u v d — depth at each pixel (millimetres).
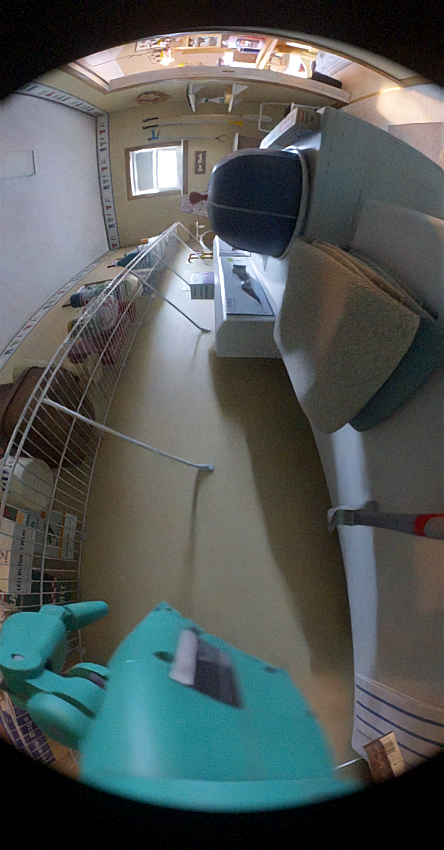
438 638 111
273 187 292
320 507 539
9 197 468
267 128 1011
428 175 171
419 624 152
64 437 433
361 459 361
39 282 1100
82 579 386
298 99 543
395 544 250
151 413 682
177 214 1878
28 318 1079
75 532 452
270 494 557
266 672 55
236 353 653
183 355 850
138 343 889
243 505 537
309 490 566
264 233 393
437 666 84
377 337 180
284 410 719
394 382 237
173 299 1143
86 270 1611
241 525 508
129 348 846
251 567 450
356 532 356
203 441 637
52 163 605
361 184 250
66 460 448
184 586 415
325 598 402
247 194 309
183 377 779
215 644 64
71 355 667
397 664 147
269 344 631
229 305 594
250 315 576
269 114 846
